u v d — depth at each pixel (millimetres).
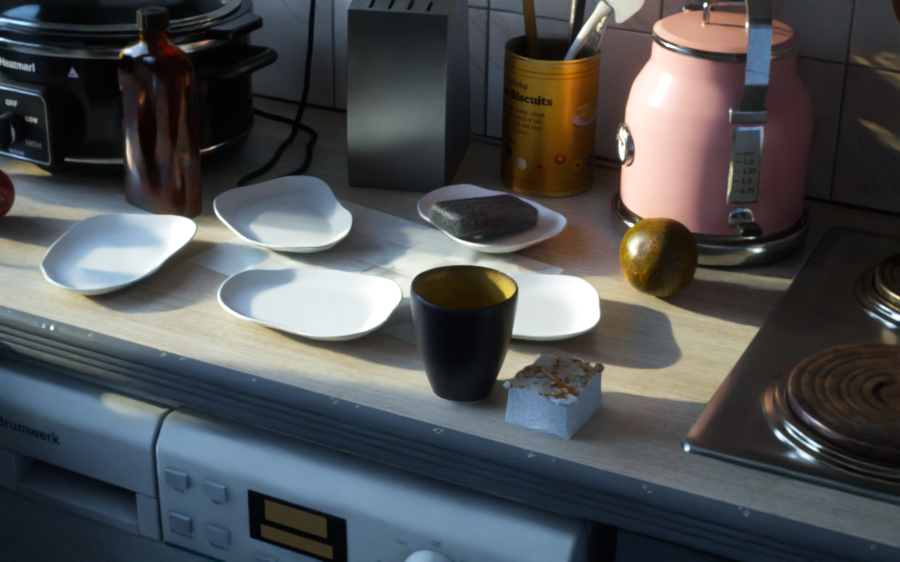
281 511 1287
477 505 1218
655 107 1463
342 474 1261
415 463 1220
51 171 1691
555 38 1666
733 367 1294
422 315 1202
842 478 1135
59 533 1439
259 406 1276
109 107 1605
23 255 1488
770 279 1462
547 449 1180
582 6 1629
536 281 1420
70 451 1383
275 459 1285
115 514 1391
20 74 1615
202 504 1330
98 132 1617
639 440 1193
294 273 1429
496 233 1534
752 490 1130
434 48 1573
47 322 1361
